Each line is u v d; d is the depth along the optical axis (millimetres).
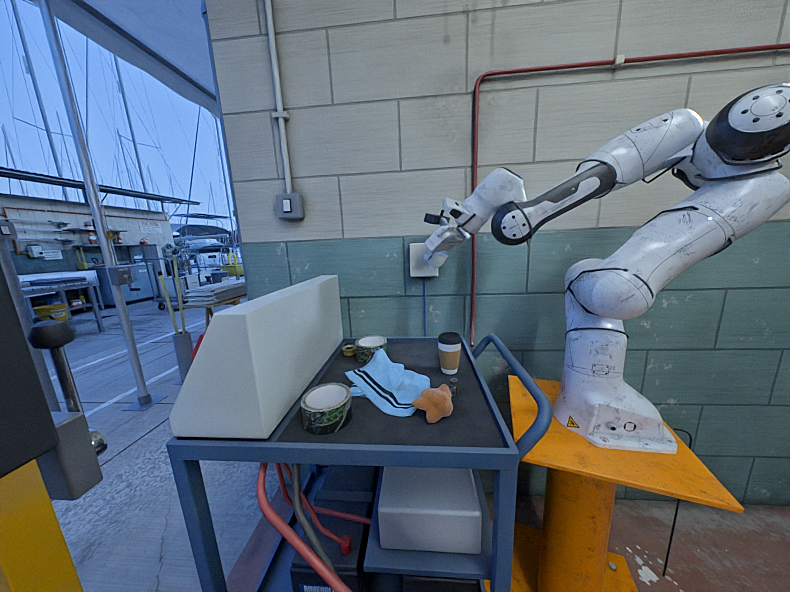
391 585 729
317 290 729
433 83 836
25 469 257
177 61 2318
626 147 528
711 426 987
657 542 923
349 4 811
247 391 457
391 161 891
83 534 1026
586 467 495
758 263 865
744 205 427
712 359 938
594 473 483
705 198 457
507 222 590
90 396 2022
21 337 256
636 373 969
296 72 860
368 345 870
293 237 969
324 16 823
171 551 956
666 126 499
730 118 417
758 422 970
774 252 855
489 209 680
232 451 466
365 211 931
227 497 1155
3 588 247
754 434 980
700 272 884
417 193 905
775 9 734
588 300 497
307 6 821
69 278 3394
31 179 4544
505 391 1024
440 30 806
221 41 859
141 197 6348
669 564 860
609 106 811
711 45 761
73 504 1151
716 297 896
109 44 1918
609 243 888
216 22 850
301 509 479
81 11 1758
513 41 797
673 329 928
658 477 469
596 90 805
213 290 2337
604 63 774
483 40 802
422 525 541
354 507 749
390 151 885
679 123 491
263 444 464
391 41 822
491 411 545
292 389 575
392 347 899
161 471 1305
